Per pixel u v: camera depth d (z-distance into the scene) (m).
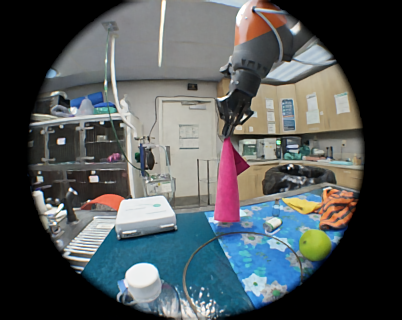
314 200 0.478
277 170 1.339
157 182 1.656
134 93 2.385
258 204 0.524
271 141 2.430
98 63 1.664
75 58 1.396
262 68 0.270
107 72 1.965
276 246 0.269
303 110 2.226
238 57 0.279
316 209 0.386
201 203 2.763
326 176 0.882
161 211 0.397
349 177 1.246
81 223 0.415
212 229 0.383
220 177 0.369
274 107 2.557
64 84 1.975
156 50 1.615
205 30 1.295
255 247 0.279
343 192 0.338
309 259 0.188
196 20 1.141
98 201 1.046
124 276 0.201
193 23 1.184
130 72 2.098
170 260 0.259
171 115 2.601
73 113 1.597
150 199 0.497
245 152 2.451
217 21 1.152
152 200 0.487
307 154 2.238
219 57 1.844
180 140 2.647
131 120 1.697
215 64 2.040
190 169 2.701
